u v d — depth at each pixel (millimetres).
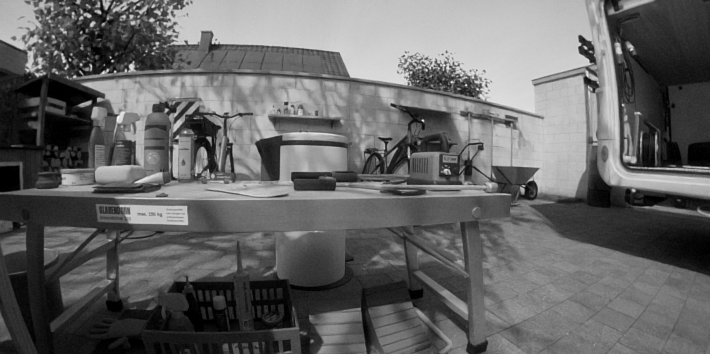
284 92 3467
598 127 1346
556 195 4738
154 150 667
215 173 748
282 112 3482
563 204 3869
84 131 2474
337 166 1139
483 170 4607
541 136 5124
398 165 2654
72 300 637
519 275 1226
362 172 3843
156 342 495
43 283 317
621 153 1214
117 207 365
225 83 3207
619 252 1358
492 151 4532
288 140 1079
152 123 658
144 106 2867
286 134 1083
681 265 917
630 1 981
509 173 3998
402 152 2719
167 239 1600
